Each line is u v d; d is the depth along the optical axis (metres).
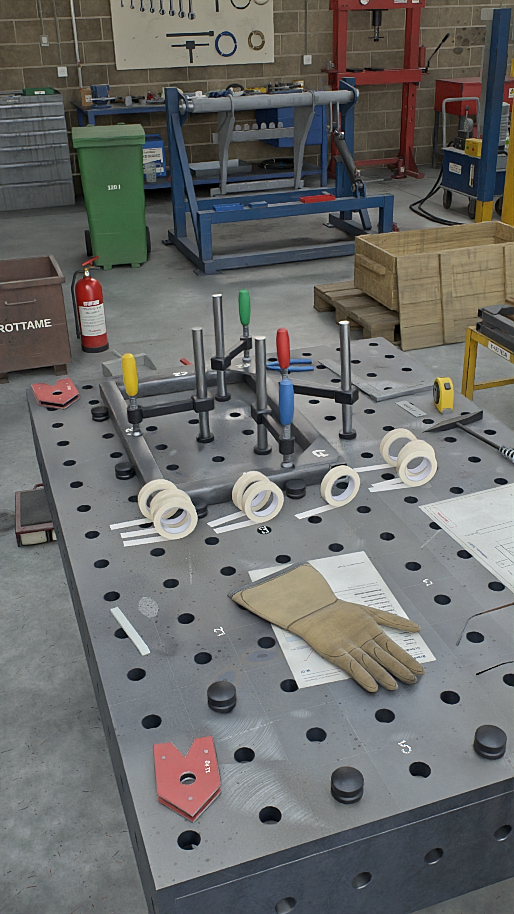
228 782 1.088
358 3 8.446
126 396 2.136
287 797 1.065
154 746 1.125
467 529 1.587
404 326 4.708
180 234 6.750
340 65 8.688
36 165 8.138
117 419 1.951
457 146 7.495
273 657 1.292
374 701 1.206
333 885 1.060
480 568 1.479
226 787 1.081
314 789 1.075
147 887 1.090
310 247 6.401
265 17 8.678
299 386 1.938
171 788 1.064
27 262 4.656
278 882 1.023
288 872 1.021
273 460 1.843
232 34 8.619
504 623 1.349
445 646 1.305
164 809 1.054
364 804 1.053
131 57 8.436
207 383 2.193
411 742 1.139
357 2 8.439
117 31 8.298
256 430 1.974
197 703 1.211
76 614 1.663
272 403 2.026
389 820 1.041
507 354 3.562
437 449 1.870
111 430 1.992
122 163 5.989
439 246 5.255
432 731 1.155
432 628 1.342
